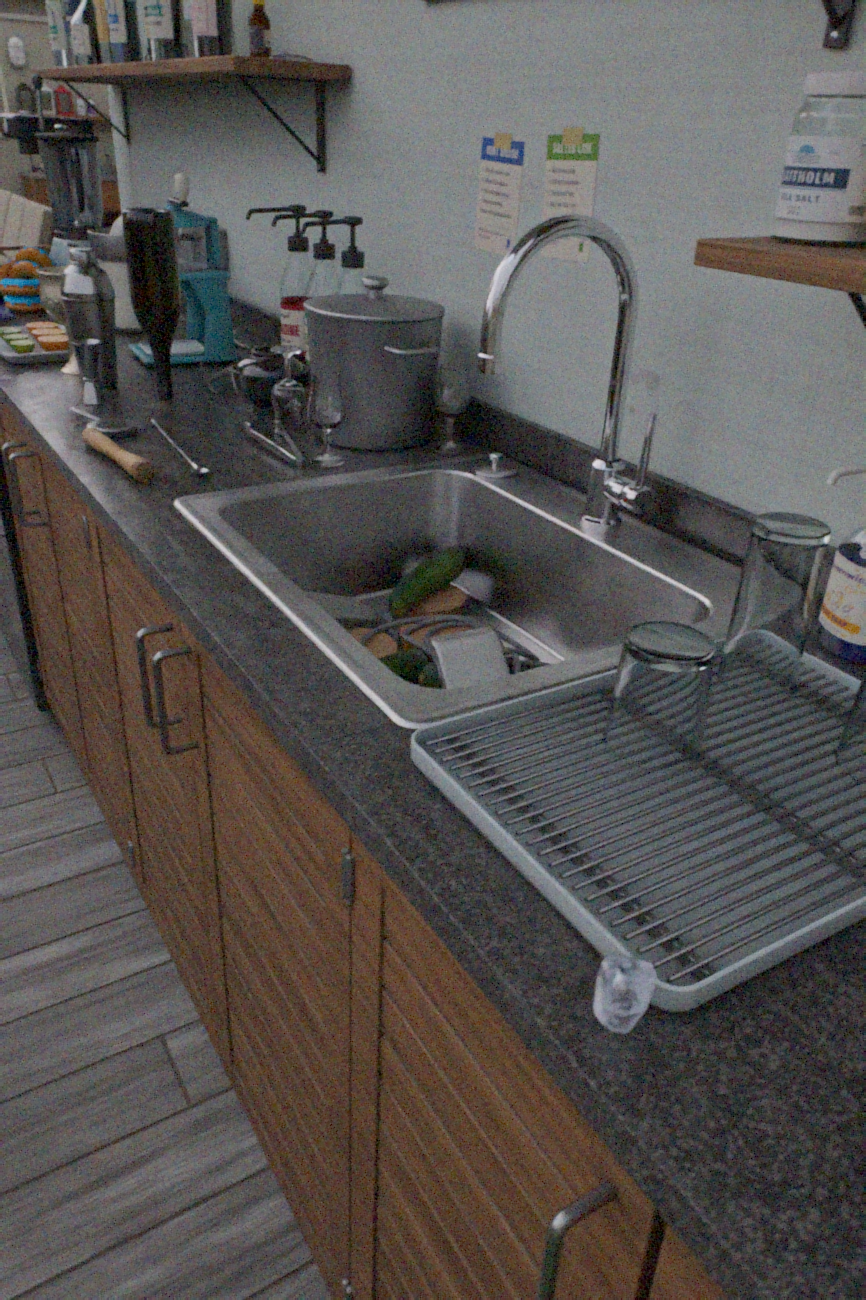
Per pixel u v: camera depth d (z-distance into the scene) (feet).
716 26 3.380
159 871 5.142
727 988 1.829
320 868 2.881
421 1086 2.559
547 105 4.177
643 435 4.104
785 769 2.410
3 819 6.790
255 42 5.585
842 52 3.017
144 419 5.171
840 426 3.292
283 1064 3.761
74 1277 4.165
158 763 4.564
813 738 2.635
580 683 2.734
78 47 7.837
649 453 3.726
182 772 4.174
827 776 2.479
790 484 3.516
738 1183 1.516
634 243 3.915
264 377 5.149
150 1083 4.990
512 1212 2.239
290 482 4.328
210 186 7.621
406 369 4.669
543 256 4.403
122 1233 4.331
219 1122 4.814
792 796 2.315
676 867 2.145
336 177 5.880
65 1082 4.980
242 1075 4.448
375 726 2.617
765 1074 1.693
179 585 3.357
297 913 3.178
